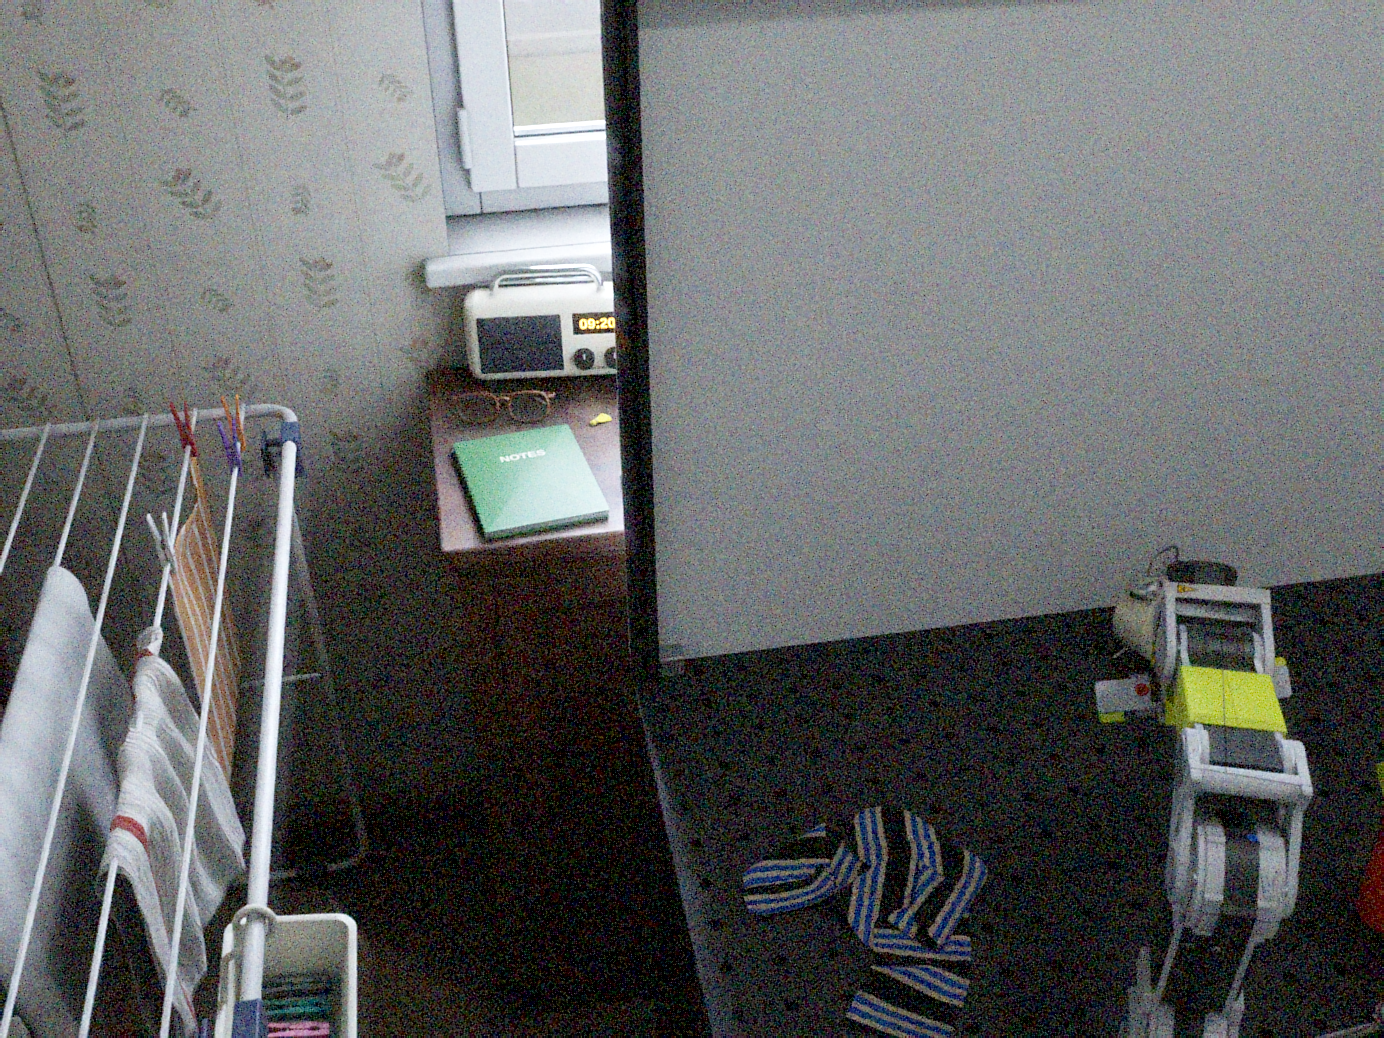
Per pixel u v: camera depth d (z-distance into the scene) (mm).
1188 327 1624
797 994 1355
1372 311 1655
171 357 2012
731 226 1464
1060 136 1473
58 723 1474
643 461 1559
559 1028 2193
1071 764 1599
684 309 1504
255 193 1912
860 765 1602
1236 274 1597
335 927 1347
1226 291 1607
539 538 1729
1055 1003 1344
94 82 1802
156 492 2119
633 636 1683
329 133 1888
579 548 1742
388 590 2284
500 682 1849
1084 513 1740
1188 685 1105
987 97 1437
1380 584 1858
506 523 1734
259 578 2229
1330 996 1346
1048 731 1643
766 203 1457
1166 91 1467
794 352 1554
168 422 1882
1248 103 1490
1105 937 1405
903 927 1405
